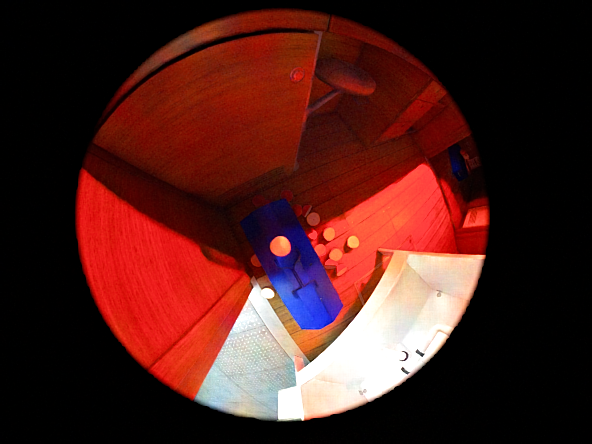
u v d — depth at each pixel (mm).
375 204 762
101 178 87
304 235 552
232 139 286
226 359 555
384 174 805
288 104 250
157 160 203
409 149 874
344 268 641
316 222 697
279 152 446
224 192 528
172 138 185
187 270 247
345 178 786
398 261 491
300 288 431
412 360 182
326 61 329
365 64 383
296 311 479
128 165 155
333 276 685
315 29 80
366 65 384
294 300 474
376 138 712
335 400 239
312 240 707
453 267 233
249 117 245
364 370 397
